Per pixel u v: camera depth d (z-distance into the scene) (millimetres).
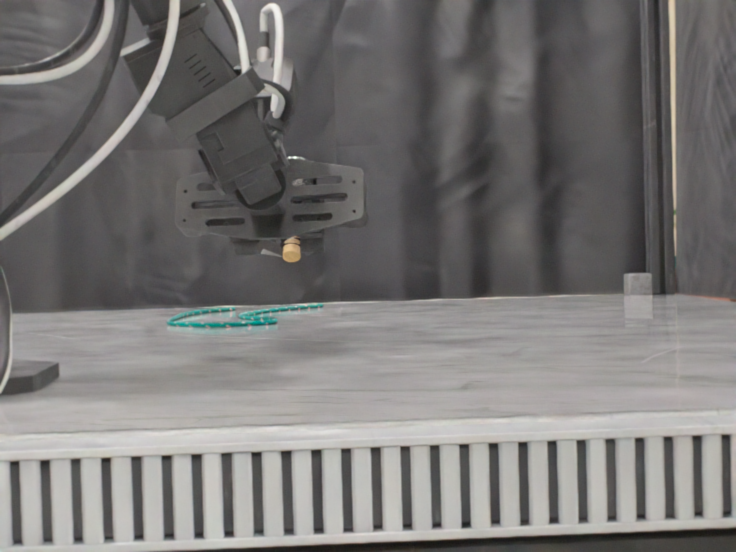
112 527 553
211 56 901
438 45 1717
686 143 1641
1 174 1683
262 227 1034
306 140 1701
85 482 549
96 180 1699
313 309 1559
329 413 614
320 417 601
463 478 561
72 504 552
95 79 1694
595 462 561
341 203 1032
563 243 1732
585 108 1724
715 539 606
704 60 1581
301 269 1702
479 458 558
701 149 1599
